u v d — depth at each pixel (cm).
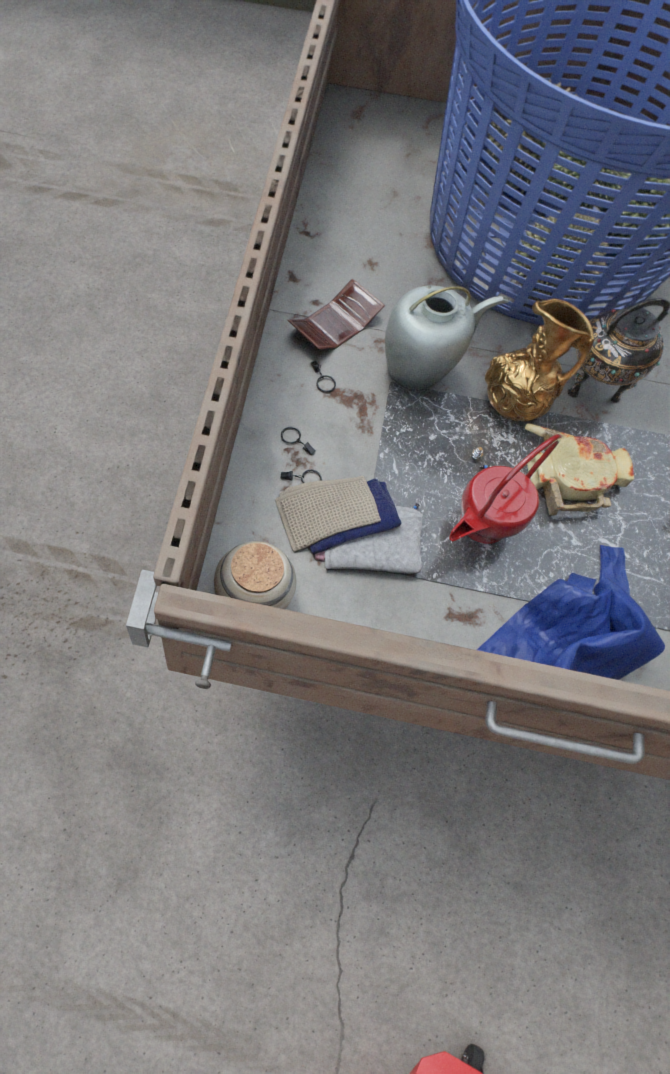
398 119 172.2
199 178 241.8
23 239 230.4
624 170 112.5
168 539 97.5
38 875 162.7
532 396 132.6
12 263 226.8
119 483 199.2
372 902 162.1
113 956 157.1
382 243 157.8
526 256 143.3
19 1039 151.2
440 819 168.9
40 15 270.7
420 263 156.0
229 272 227.3
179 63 262.5
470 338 131.7
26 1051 150.5
